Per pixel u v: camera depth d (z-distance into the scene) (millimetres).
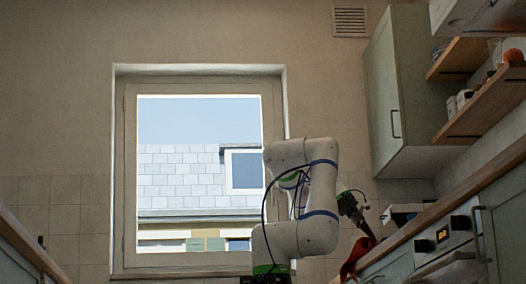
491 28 2774
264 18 4442
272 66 4402
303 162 3109
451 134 3532
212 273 3990
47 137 4118
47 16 4308
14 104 4149
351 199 3479
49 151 4098
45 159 4084
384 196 4222
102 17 4340
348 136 4296
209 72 4445
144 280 3964
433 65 3625
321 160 3039
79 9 4339
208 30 4385
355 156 4268
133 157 4289
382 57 4007
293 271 4036
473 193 2054
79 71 4238
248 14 4439
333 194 2949
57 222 3999
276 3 4477
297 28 4447
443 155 3840
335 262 4093
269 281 2802
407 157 3846
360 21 4487
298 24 4454
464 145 3695
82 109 4181
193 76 4472
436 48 3609
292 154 3109
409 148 3703
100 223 4021
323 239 2803
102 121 4174
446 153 3809
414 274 2359
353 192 4210
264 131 4410
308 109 4316
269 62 4370
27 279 2702
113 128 4240
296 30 4442
